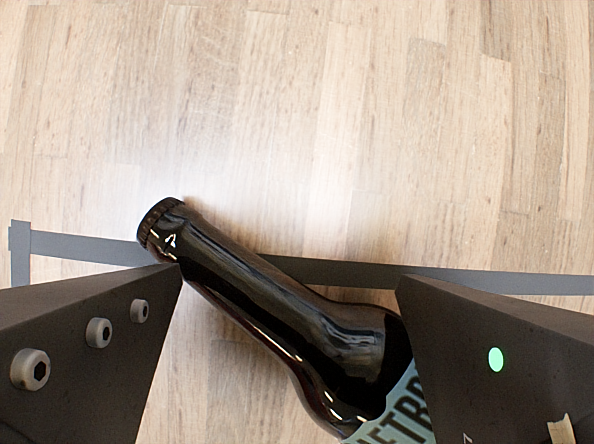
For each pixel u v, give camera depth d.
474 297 0.081
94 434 0.057
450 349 0.085
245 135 0.146
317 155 0.149
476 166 0.154
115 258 0.146
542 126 0.155
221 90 0.144
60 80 0.138
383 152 0.150
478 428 0.066
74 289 0.063
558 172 0.157
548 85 0.154
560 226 0.160
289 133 0.147
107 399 0.064
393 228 0.153
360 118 0.149
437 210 0.154
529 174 0.156
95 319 0.059
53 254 0.144
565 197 0.159
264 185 0.148
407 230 0.154
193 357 0.152
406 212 0.153
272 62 0.144
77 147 0.141
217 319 0.151
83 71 0.138
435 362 0.092
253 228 0.149
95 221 0.144
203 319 0.151
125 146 0.143
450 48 0.149
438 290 0.095
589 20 0.153
